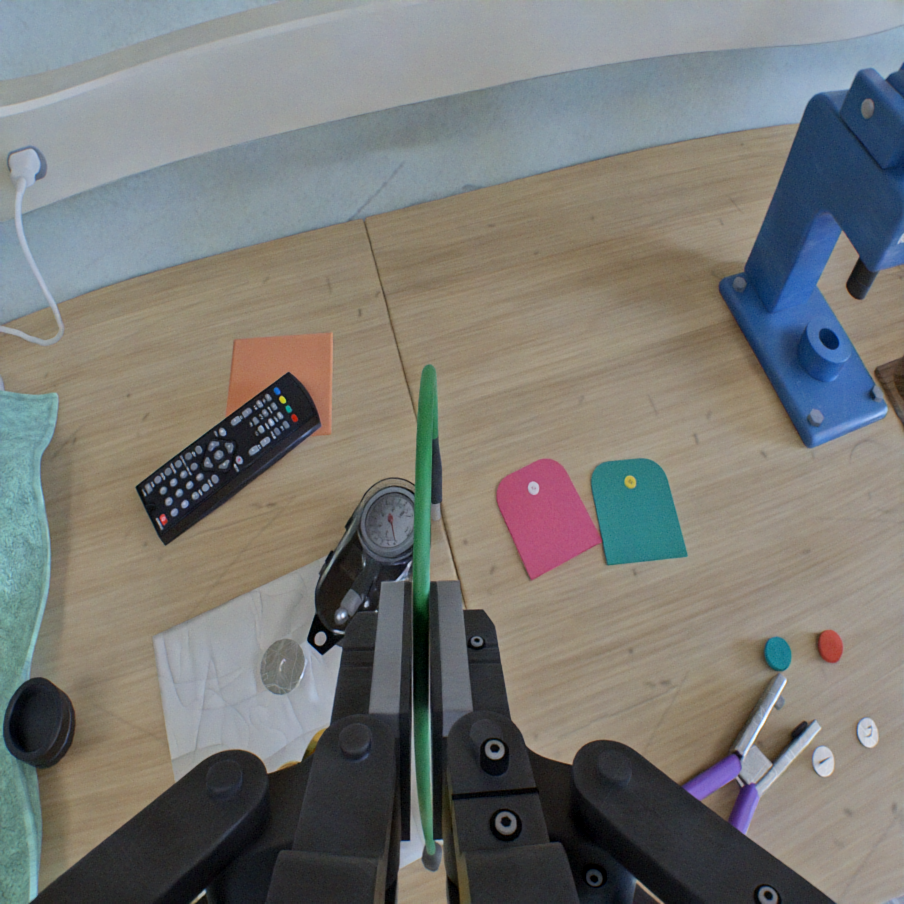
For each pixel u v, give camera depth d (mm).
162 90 498
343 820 80
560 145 718
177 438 563
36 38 464
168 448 558
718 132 777
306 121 562
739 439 569
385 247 673
